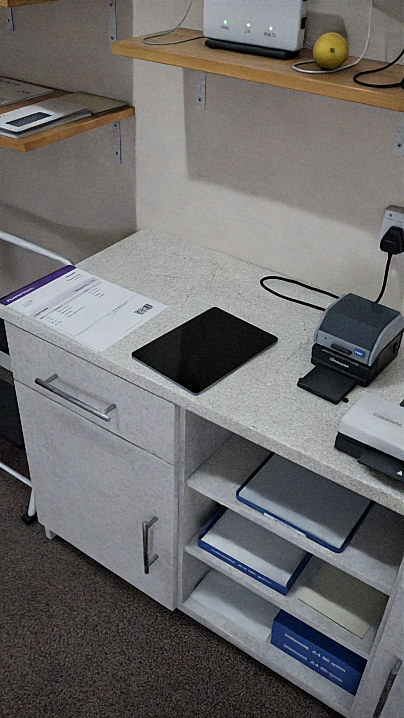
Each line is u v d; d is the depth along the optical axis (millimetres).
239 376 1232
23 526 1889
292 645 1454
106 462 1446
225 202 1556
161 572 1534
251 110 1403
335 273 1471
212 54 1192
